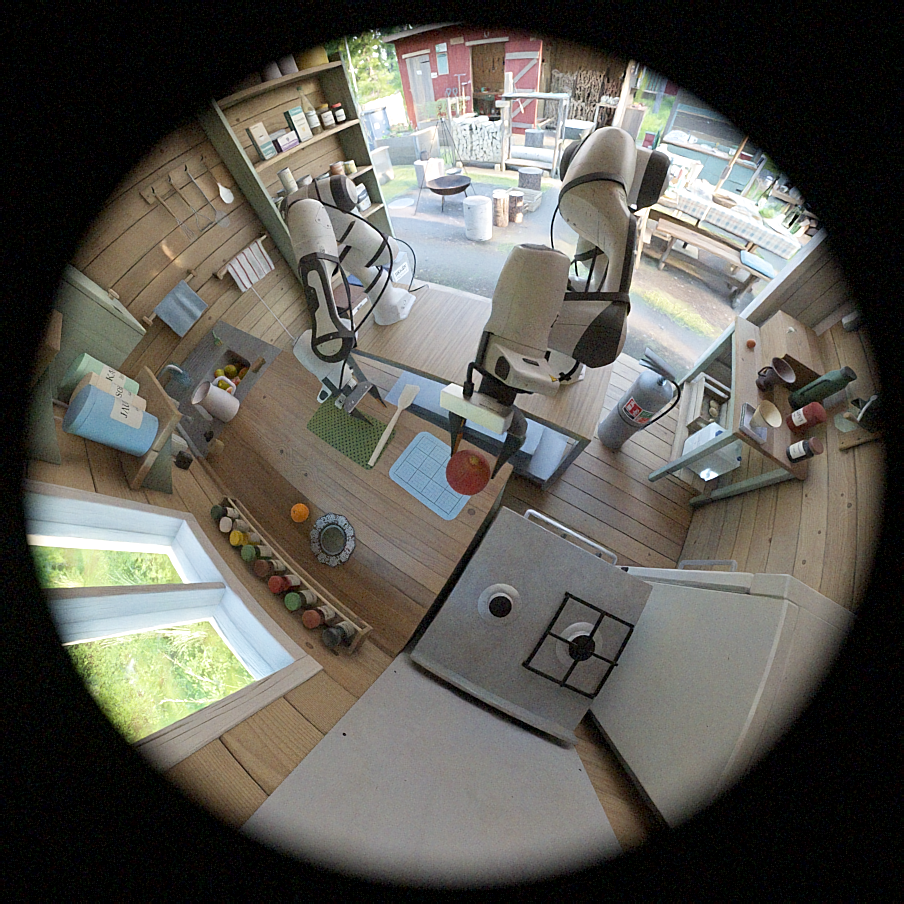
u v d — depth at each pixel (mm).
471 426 1512
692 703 340
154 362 1036
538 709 530
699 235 1779
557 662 570
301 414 912
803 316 798
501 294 288
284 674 327
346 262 813
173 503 514
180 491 587
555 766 385
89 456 368
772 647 266
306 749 228
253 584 505
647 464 1567
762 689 244
